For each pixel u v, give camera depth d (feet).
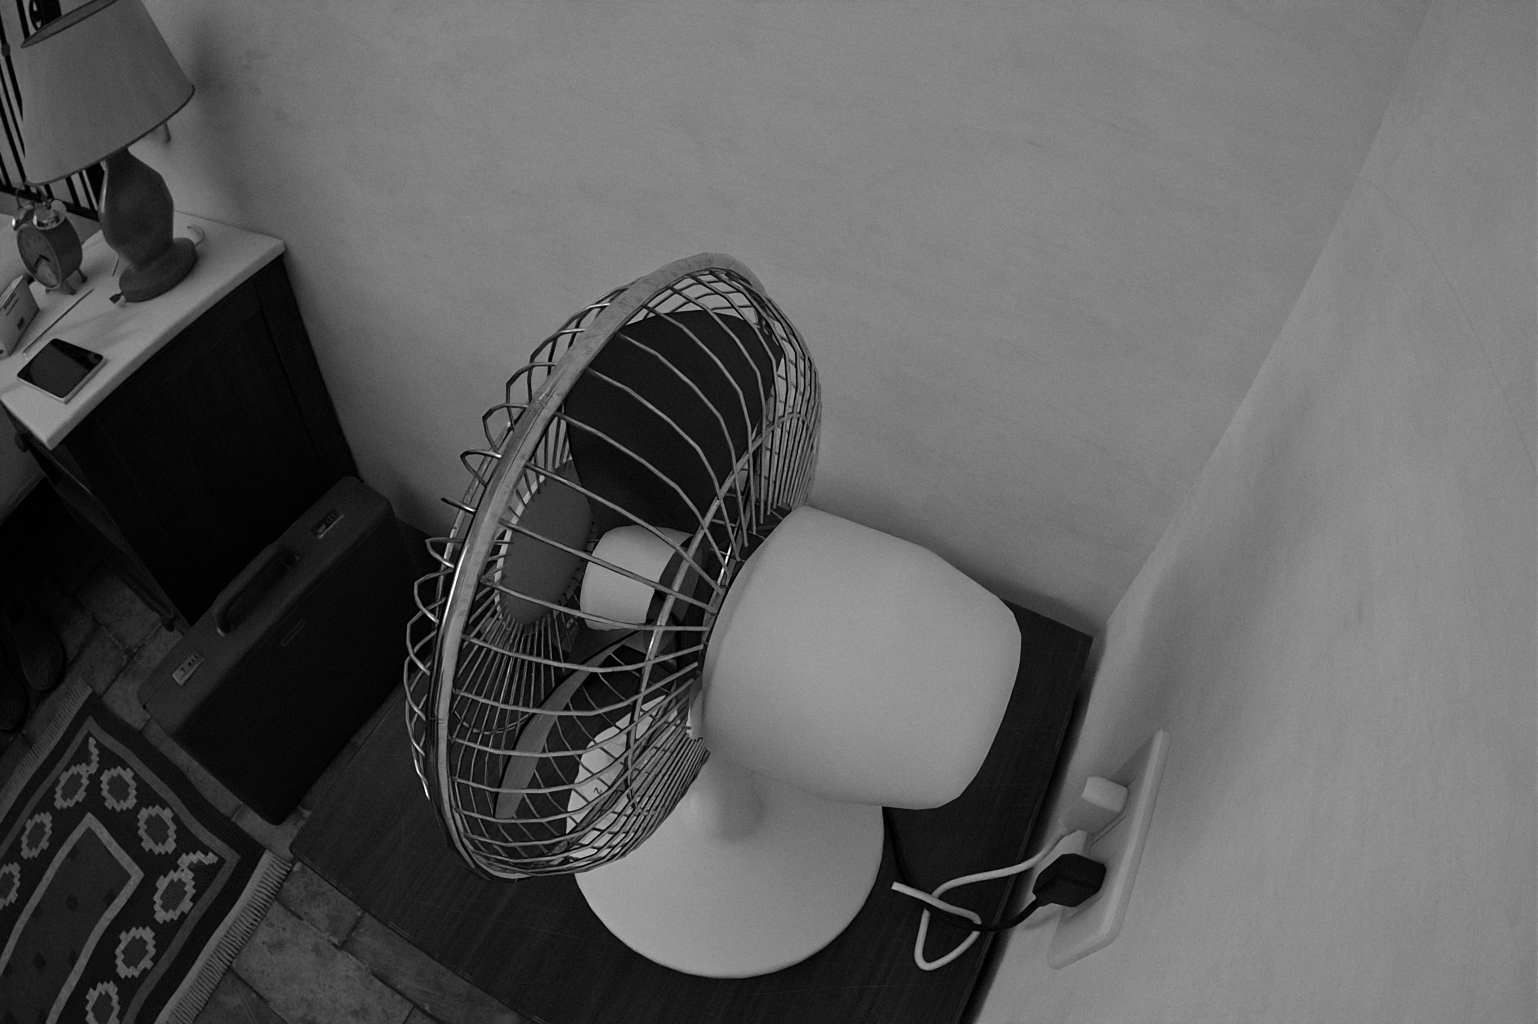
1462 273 0.701
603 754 1.731
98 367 2.121
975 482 2.177
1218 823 0.923
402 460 3.481
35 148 1.606
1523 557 0.483
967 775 0.930
